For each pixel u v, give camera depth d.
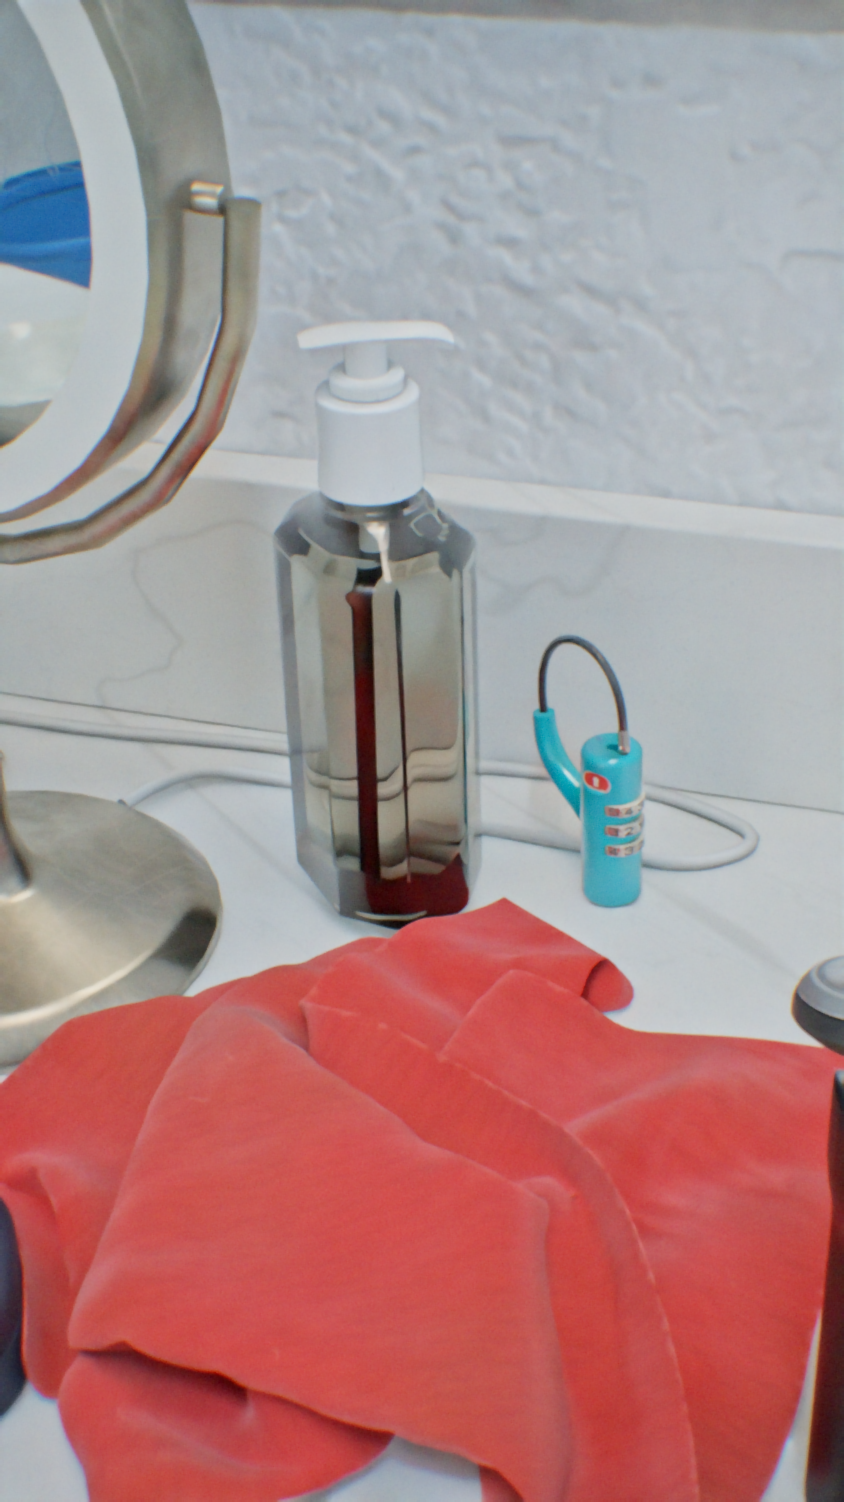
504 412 0.703
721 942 0.668
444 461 0.720
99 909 0.660
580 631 0.714
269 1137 0.548
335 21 0.650
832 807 0.722
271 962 0.667
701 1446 0.506
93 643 0.777
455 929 0.665
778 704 0.707
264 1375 0.489
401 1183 0.525
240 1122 0.553
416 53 0.648
